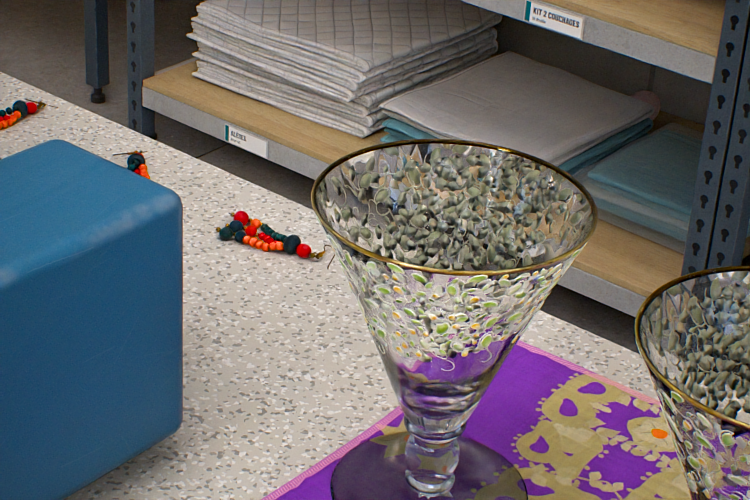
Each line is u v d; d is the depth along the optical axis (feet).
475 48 10.110
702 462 1.957
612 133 9.242
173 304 2.424
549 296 8.910
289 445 2.595
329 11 9.988
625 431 2.672
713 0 7.993
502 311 2.188
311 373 2.775
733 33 7.356
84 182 2.367
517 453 2.604
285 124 9.607
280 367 2.786
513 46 10.738
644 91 9.823
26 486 2.307
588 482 2.548
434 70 9.884
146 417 2.467
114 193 2.343
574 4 7.858
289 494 2.481
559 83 9.624
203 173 3.395
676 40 7.570
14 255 2.175
